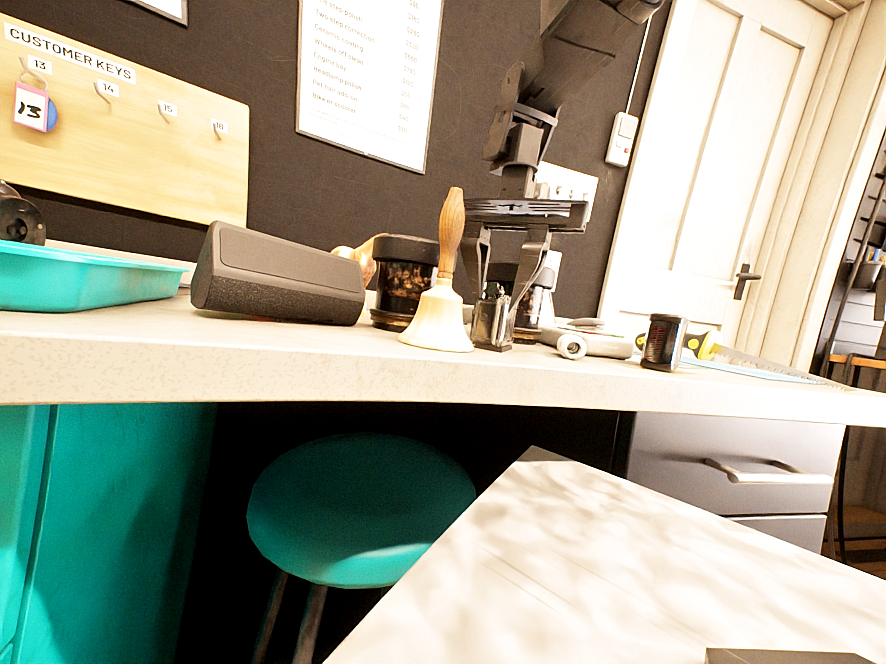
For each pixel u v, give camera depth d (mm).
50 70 653
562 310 1114
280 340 264
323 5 778
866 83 1447
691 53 1340
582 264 1116
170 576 659
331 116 804
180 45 714
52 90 656
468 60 903
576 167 1058
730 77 1399
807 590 266
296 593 927
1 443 247
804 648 217
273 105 771
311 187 811
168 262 729
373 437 653
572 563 239
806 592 264
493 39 919
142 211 720
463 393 294
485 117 937
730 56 1391
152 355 216
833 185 1472
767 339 1574
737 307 1605
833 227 1468
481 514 271
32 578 279
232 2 733
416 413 979
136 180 700
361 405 919
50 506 280
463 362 290
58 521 293
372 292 873
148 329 243
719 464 489
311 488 475
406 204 891
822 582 279
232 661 897
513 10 928
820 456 584
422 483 518
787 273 1545
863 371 1443
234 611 882
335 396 255
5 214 459
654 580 241
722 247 1544
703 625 215
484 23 906
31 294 245
